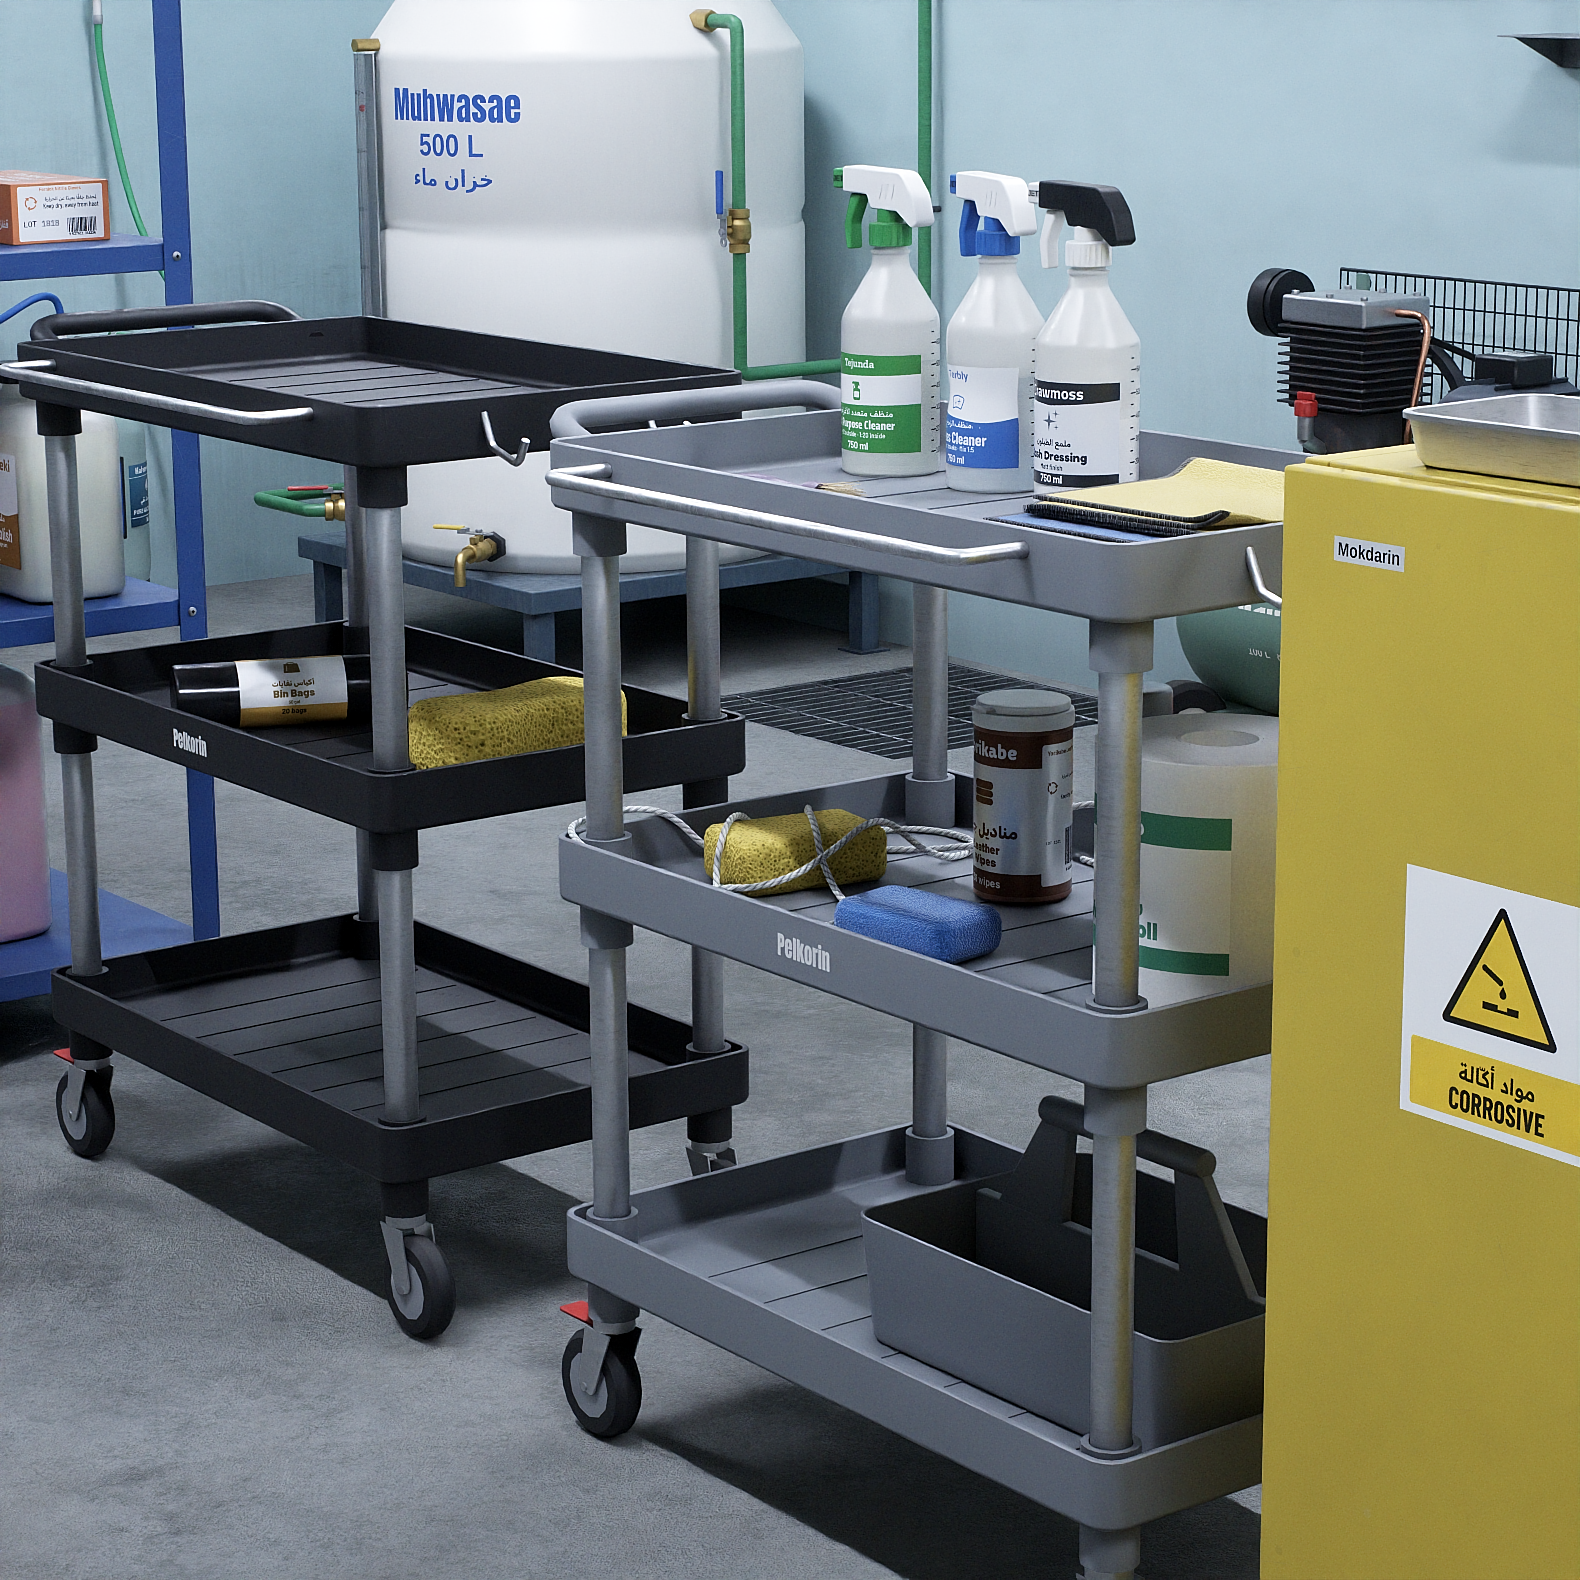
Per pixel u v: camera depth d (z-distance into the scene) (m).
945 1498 3.206
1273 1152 2.475
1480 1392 2.353
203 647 4.112
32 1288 3.719
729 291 6.585
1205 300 6.232
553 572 6.620
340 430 3.398
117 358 3.988
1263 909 2.775
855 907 3.002
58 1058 4.478
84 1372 3.501
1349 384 5.468
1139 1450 2.770
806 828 3.206
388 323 4.118
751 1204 3.417
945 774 3.411
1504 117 5.659
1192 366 6.280
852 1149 3.480
